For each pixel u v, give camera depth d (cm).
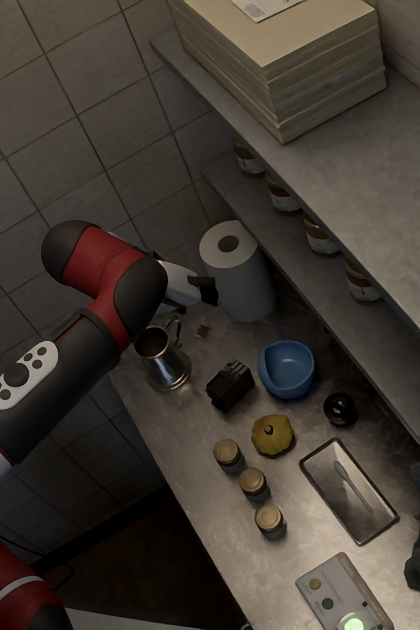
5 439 86.7
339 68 97.3
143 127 145.8
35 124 133.7
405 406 111.9
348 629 130.3
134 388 176.3
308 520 149.0
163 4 128.7
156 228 166.1
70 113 135.7
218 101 110.5
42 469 207.7
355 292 121.2
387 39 103.0
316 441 157.9
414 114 99.6
